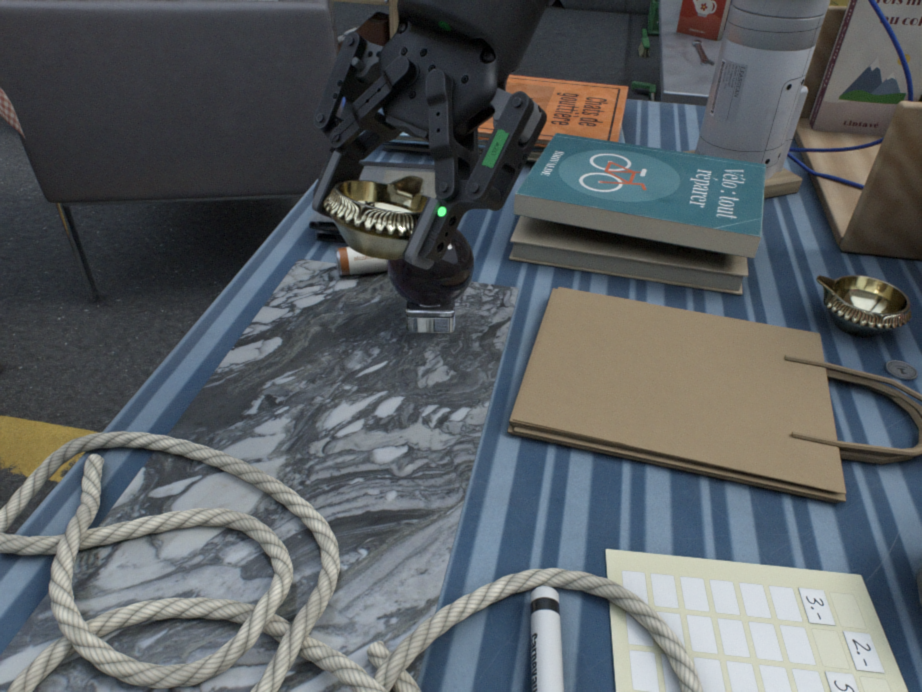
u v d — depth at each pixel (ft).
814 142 3.046
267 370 1.862
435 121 1.269
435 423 1.724
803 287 2.243
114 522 1.477
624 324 1.990
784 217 2.604
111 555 1.416
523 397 1.743
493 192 1.256
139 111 5.262
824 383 1.817
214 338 1.968
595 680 1.247
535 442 1.687
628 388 1.779
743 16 2.405
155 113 5.286
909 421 1.778
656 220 2.114
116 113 5.249
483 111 1.306
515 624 1.325
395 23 10.715
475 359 1.919
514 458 1.646
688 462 1.618
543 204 2.207
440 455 1.643
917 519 1.540
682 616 1.341
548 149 2.488
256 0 5.062
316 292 2.148
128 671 1.198
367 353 1.927
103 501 1.523
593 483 1.594
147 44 5.017
